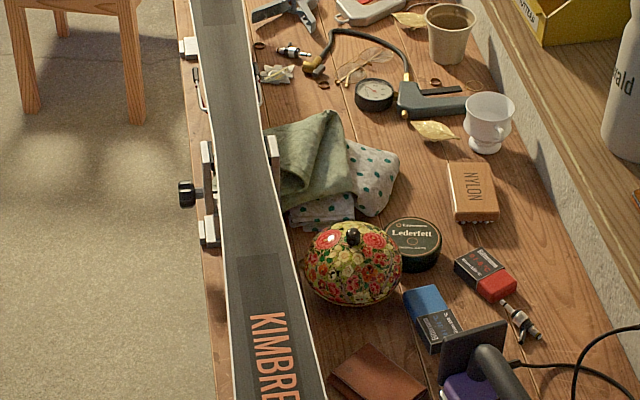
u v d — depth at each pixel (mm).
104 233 2863
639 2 887
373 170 1667
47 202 2954
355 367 1407
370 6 2073
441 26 1983
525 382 1414
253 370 1208
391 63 1967
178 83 3381
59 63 3458
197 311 2656
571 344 1464
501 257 1590
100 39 3565
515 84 1818
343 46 2008
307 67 1927
